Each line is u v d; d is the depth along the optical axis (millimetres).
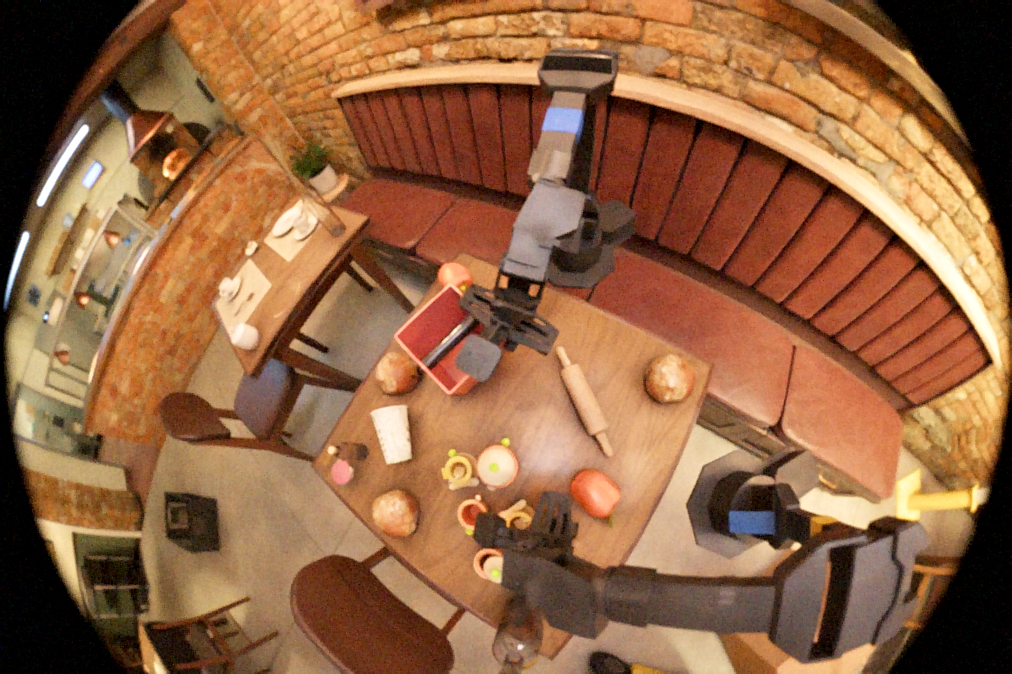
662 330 849
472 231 1138
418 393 597
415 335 527
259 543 1187
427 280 1498
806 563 96
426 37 722
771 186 518
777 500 272
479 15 597
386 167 1396
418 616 527
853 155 337
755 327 791
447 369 599
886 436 510
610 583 180
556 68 270
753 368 745
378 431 513
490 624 397
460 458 496
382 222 1278
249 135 1485
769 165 481
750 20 269
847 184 340
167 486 1445
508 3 521
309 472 1325
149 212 1753
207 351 1903
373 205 1354
